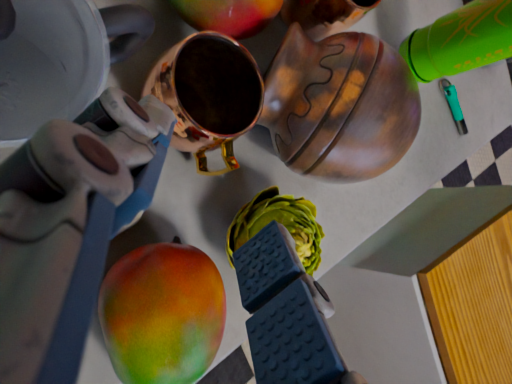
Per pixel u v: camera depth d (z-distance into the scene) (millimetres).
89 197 56
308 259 360
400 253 944
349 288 988
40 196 54
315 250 366
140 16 225
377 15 545
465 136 658
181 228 369
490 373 909
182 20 380
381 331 945
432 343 839
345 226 493
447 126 630
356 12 392
